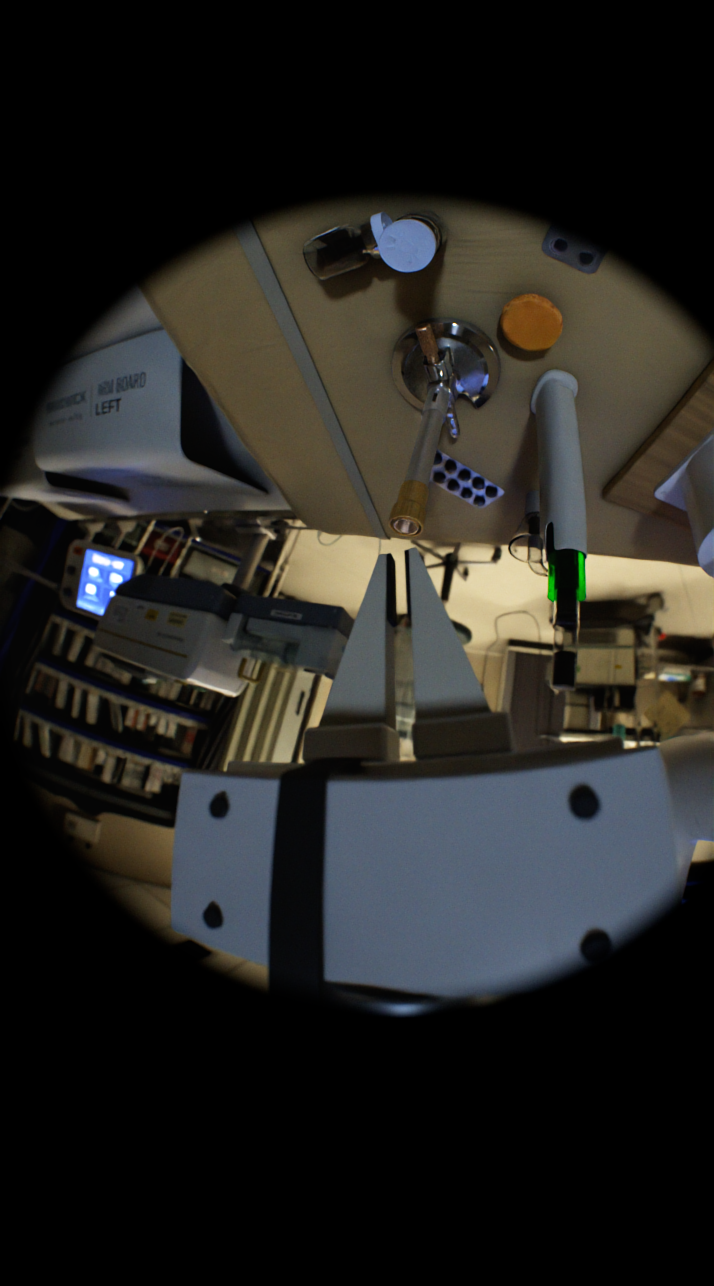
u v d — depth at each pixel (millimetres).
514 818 62
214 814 77
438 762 89
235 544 1532
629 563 1712
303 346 223
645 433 223
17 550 1603
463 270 155
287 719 3128
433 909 56
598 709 2107
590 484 291
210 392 280
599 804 57
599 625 2099
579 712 2050
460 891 57
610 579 1905
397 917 57
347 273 168
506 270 149
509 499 339
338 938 56
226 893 66
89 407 320
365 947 54
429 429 188
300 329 211
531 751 83
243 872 69
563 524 159
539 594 2291
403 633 3157
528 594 2328
